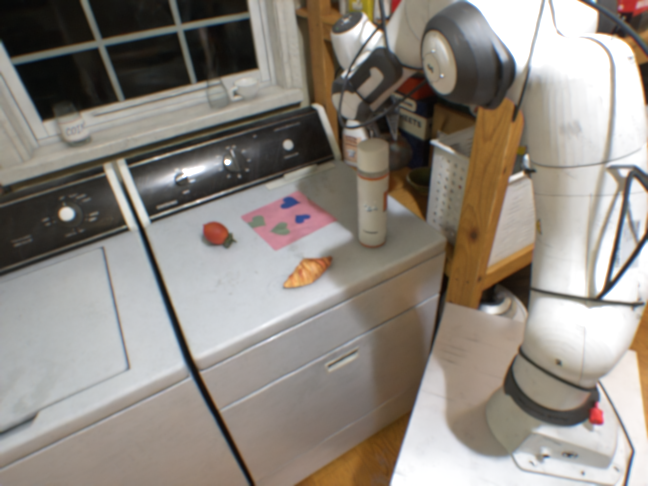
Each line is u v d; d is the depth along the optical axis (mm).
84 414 728
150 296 946
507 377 644
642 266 468
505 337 849
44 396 751
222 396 909
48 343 851
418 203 1312
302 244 1057
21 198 1051
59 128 1244
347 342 1064
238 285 955
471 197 935
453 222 1104
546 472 633
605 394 709
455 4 407
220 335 843
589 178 385
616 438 614
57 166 1186
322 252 1027
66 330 876
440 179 1084
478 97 421
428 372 798
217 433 976
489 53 387
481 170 876
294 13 1333
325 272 969
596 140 367
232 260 1026
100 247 1109
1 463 688
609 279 383
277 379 993
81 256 1076
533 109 398
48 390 761
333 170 1346
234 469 1111
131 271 1020
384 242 1025
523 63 390
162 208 1183
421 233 1059
